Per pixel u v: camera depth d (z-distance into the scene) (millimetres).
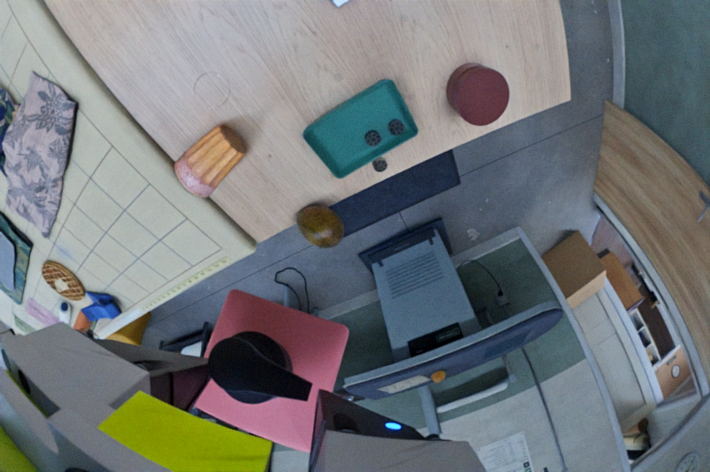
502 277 1868
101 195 395
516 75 376
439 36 329
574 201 1898
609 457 799
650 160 988
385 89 385
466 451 60
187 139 390
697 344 702
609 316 2098
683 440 455
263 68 338
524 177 1655
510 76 378
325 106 397
